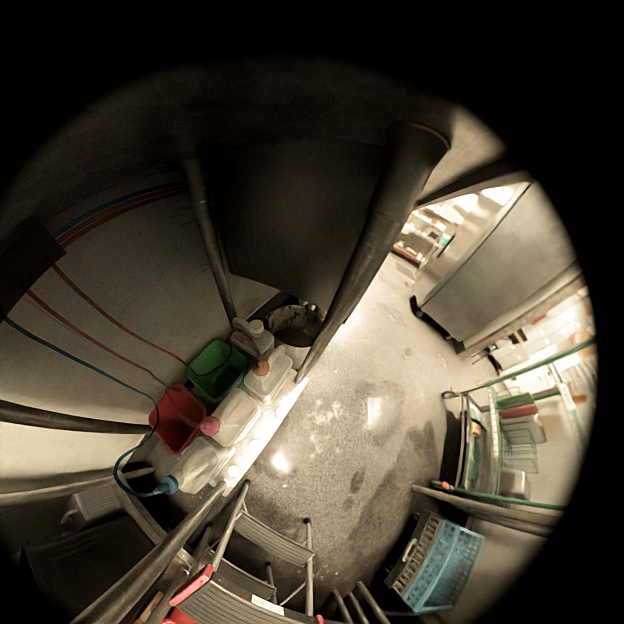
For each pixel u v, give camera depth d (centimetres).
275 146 6.8
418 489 43.2
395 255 252.6
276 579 30.1
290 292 33.3
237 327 52.1
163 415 45.1
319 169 8.3
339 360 87.6
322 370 84.3
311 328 78.5
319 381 81.1
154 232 19.1
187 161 7.6
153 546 20.4
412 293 146.8
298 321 81.1
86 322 16.7
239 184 14.2
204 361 53.7
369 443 64.2
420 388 78.1
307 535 37.0
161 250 23.7
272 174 11.1
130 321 27.6
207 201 16.0
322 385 80.0
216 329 64.6
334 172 8.0
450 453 52.7
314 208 14.0
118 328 25.2
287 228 19.3
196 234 28.1
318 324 70.3
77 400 19.3
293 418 71.8
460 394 58.1
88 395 22.4
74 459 18.6
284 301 112.1
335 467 59.8
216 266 30.8
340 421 70.6
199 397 61.1
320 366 85.5
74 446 18.9
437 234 137.6
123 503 27.0
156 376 46.0
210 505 28.3
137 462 51.0
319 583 27.1
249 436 54.4
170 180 12.2
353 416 71.6
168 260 27.2
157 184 11.2
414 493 46.3
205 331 58.7
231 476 46.8
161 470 55.8
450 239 52.5
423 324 113.5
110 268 16.0
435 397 74.2
